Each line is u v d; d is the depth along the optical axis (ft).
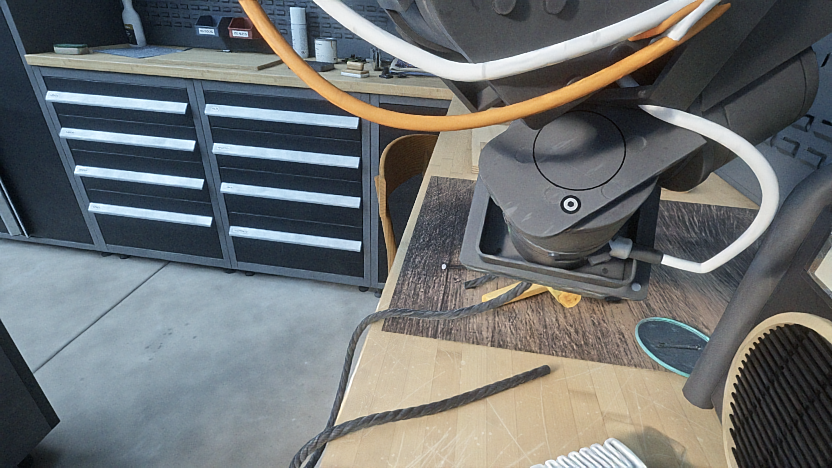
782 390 0.703
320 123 4.881
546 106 0.369
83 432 4.114
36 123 5.576
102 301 5.809
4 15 4.909
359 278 6.034
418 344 1.155
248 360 5.019
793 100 0.475
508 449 0.896
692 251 1.679
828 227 0.682
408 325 1.213
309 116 4.907
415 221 1.793
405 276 1.426
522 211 0.484
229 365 4.938
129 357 4.966
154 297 5.940
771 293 0.802
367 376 1.049
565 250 0.597
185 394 4.557
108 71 5.057
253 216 5.786
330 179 5.325
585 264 0.772
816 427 0.622
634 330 1.244
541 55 0.348
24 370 3.371
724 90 0.448
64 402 4.395
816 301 0.677
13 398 3.307
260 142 5.218
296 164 5.293
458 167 2.404
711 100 0.450
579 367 1.111
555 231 0.469
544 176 0.487
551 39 0.363
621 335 1.222
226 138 5.262
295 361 5.043
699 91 0.435
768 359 0.767
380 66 5.300
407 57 0.364
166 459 3.922
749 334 0.814
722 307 1.365
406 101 4.697
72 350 5.015
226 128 5.197
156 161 5.585
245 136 5.209
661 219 1.925
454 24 0.338
